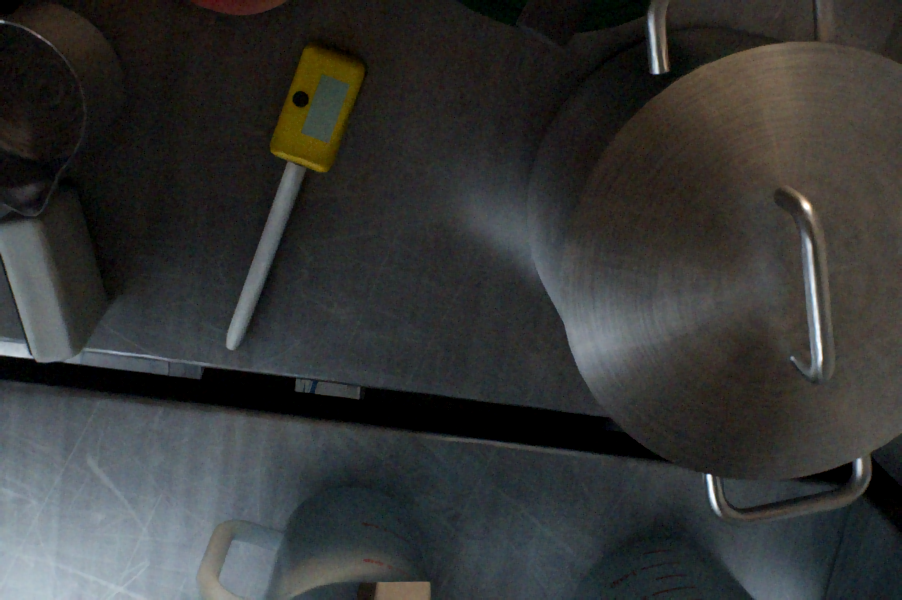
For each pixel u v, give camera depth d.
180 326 0.607
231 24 0.566
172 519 0.638
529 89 0.588
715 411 0.497
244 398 0.639
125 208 0.587
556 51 0.584
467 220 0.605
